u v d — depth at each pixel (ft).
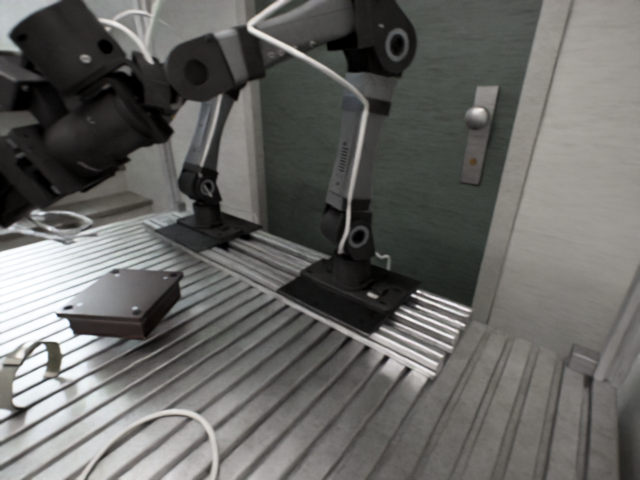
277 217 4.715
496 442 1.220
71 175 1.160
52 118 1.128
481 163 2.824
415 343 1.552
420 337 1.709
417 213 3.362
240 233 2.644
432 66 2.847
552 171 2.475
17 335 1.721
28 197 1.110
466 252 3.175
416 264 3.556
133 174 6.977
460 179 2.973
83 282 2.200
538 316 2.859
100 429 1.267
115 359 1.588
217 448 1.172
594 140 2.273
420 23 2.799
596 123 2.239
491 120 2.679
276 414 1.316
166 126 1.231
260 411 1.328
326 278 1.976
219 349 1.651
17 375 1.483
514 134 2.516
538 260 2.722
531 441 1.225
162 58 5.053
